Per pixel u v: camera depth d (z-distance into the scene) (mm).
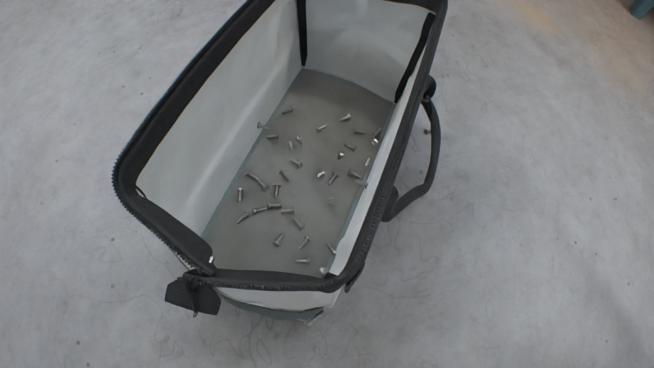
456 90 513
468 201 445
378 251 423
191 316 399
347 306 402
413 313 397
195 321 398
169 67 532
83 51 564
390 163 222
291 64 480
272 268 412
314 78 508
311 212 434
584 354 368
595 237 425
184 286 216
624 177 464
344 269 202
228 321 398
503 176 459
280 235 419
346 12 391
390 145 347
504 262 416
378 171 359
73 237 433
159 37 562
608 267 408
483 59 544
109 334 391
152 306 403
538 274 409
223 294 308
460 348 381
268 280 212
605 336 374
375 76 477
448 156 468
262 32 340
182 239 225
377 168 376
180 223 243
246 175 446
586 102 522
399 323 394
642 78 569
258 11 295
